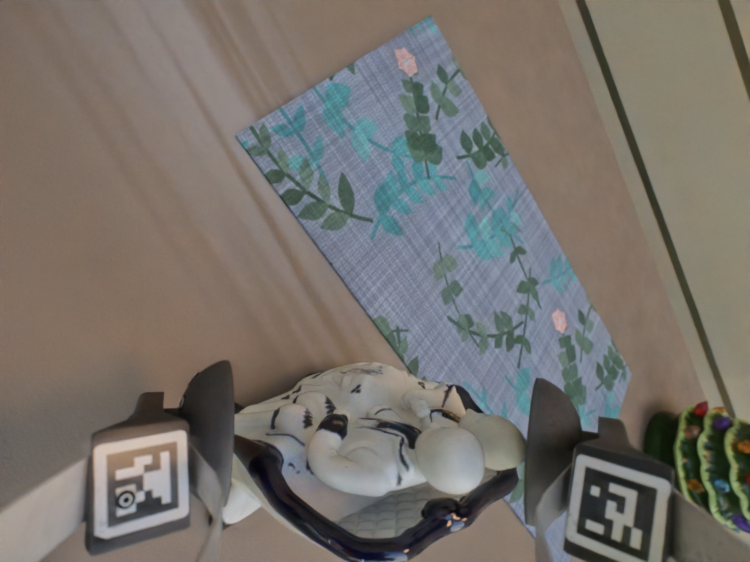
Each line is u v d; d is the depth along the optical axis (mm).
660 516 95
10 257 158
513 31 385
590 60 545
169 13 206
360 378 182
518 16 394
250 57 228
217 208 206
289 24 245
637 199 576
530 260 344
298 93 242
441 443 129
